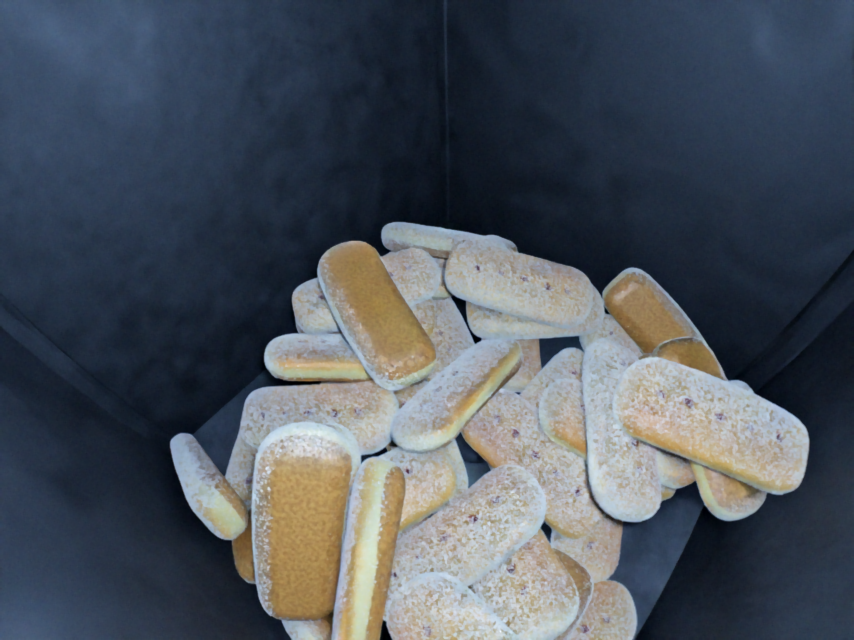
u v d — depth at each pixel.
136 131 0.192
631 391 0.233
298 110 0.275
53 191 0.168
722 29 0.184
